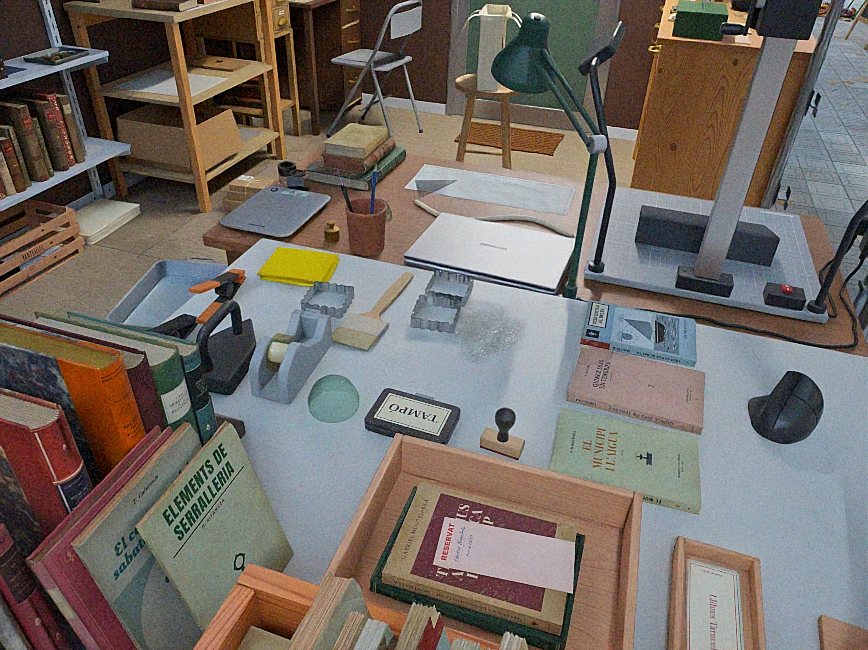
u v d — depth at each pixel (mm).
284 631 565
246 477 645
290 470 818
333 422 890
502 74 1229
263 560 670
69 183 3014
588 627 653
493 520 710
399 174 1699
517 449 834
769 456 866
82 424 560
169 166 3154
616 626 645
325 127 4221
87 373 516
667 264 1319
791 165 3960
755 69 1020
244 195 3121
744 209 1548
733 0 1144
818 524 778
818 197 3585
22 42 2647
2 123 2502
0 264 2454
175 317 1021
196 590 581
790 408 884
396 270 1224
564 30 4001
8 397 494
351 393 939
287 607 540
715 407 942
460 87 2899
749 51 2373
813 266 1334
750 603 681
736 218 1143
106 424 548
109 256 2797
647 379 965
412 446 778
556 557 674
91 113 3051
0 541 451
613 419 893
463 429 887
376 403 897
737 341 1077
